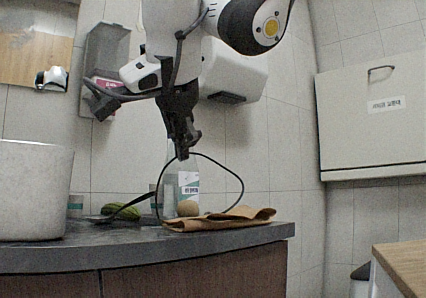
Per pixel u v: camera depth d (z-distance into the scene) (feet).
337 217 5.188
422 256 1.071
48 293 1.059
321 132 5.205
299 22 5.495
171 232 1.687
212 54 3.185
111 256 1.230
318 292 5.067
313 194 5.115
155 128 3.247
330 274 5.129
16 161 1.082
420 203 4.094
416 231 4.081
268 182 4.346
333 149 5.013
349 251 4.926
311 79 5.475
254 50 1.423
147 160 3.148
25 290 0.998
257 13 1.295
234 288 1.716
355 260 4.815
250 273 1.813
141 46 1.655
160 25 1.428
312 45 5.699
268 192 4.326
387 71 4.338
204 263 1.595
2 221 1.032
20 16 2.333
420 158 3.885
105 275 1.238
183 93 1.686
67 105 2.646
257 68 3.590
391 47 4.585
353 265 4.827
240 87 3.537
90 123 2.783
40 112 2.472
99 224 1.962
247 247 1.856
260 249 1.889
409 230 4.175
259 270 1.868
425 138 3.842
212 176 3.687
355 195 4.979
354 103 4.770
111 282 1.251
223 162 3.823
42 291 1.045
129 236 1.493
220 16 1.383
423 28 4.111
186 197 2.580
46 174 1.170
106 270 1.247
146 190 3.104
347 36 5.233
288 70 4.993
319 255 5.132
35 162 1.135
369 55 4.906
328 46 5.537
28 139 2.383
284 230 2.000
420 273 0.857
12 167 1.070
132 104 3.094
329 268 5.163
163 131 3.308
